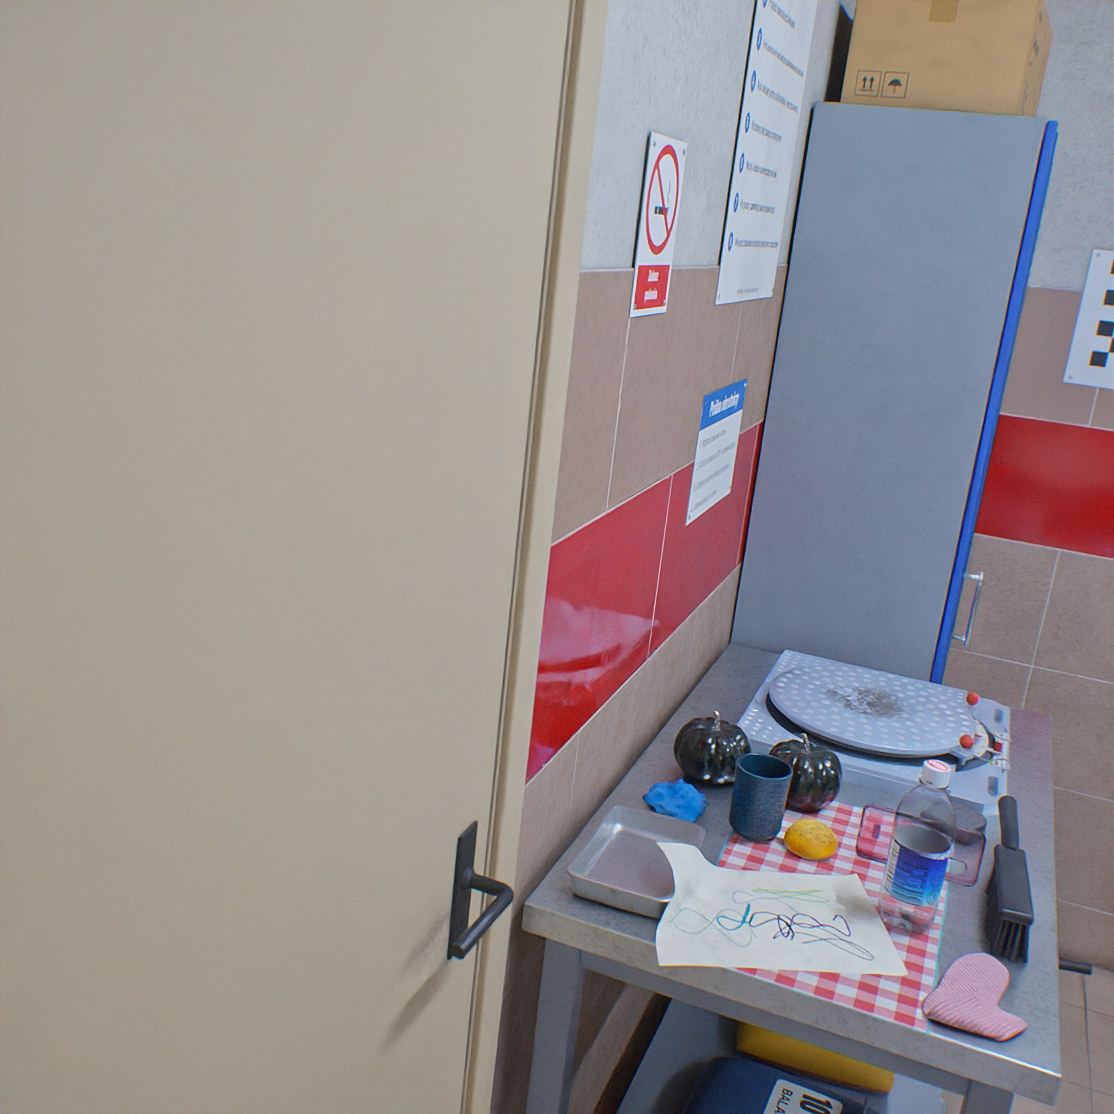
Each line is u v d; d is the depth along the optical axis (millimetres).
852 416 2257
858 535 2305
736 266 1851
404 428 936
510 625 1243
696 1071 2184
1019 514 2830
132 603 672
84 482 617
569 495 1333
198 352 682
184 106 630
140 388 642
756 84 1740
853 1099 2156
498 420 1107
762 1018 1378
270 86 694
